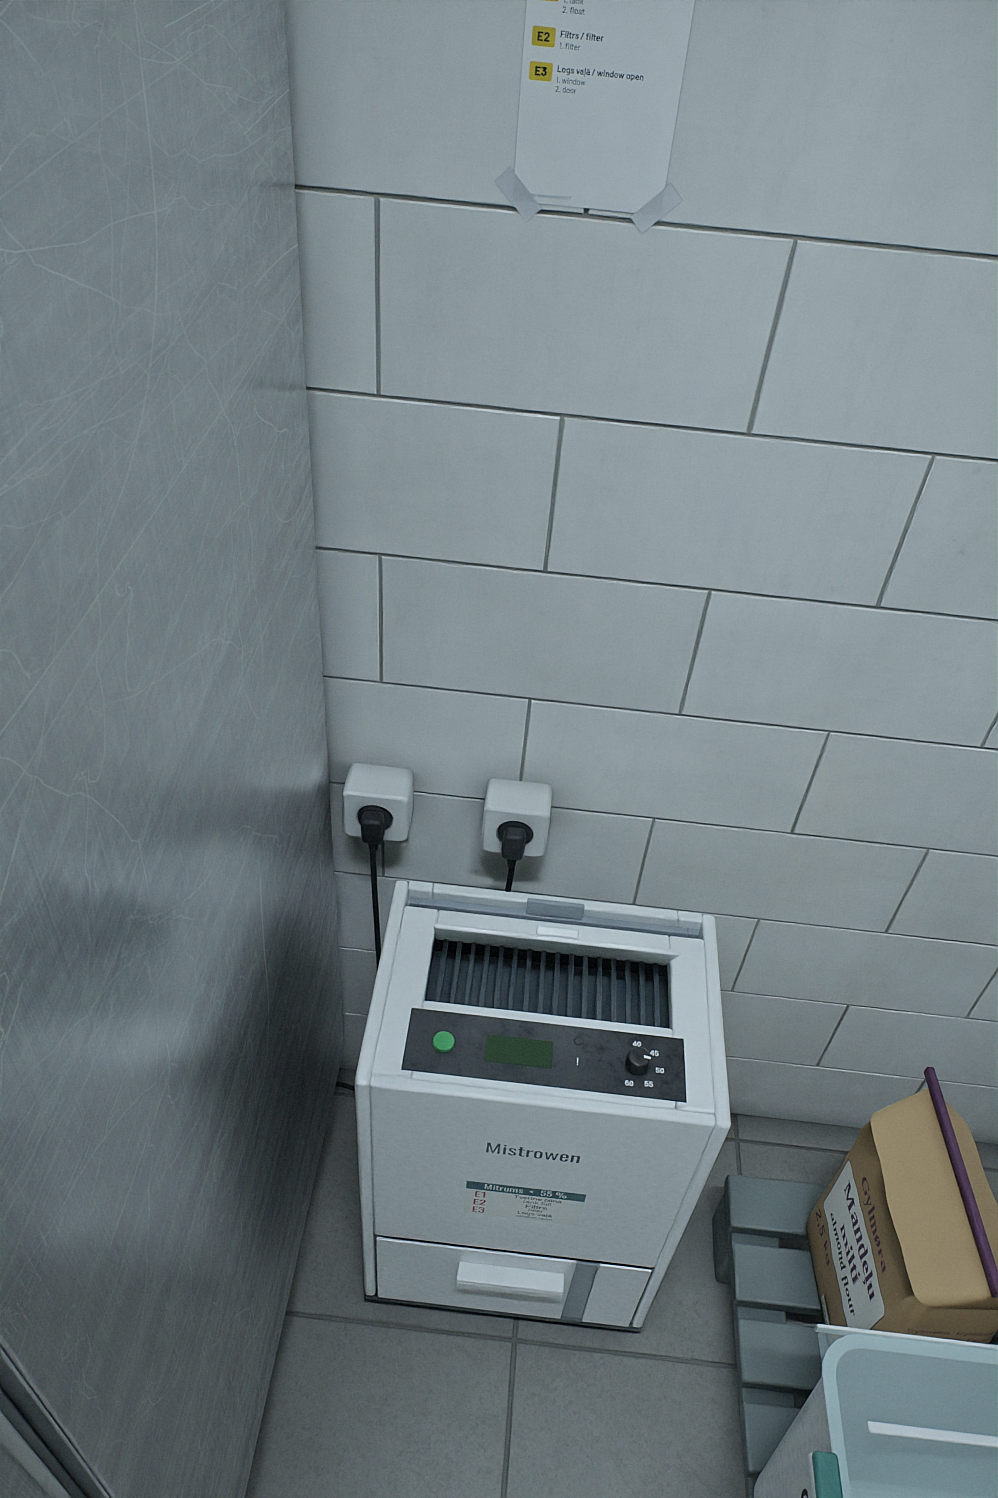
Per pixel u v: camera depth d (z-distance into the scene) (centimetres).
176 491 55.9
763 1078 149.1
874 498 88.0
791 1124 155.8
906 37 66.6
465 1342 131.3
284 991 99.9
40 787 43.7
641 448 86.8
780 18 66.6
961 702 101.5
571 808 116.2
